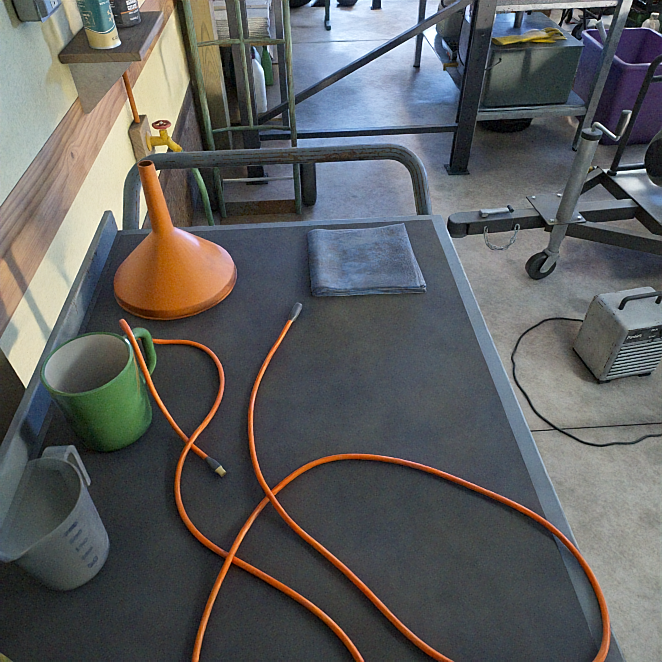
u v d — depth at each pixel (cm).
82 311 68.5
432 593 43.8
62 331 62.6
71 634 42.1
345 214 246.4
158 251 67.5
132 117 163.9
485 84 267.4
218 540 47.2
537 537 47.0
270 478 51.5
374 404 57.8
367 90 355.7
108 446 53.0
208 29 246.4
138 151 162.3
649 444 154.8
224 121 275.5
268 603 43.4
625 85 267.3
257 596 43.8
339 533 47.5
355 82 366.6
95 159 131.3
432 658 40.5
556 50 257.1
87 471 52.5
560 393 168.7
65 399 47.6
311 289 71.4
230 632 41.9
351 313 68.4
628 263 216.2
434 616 42.5
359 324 66.9
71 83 120.8
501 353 181.6
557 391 169.3
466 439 54.4
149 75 186.4
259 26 269.3
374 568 45.3
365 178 270.4
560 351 181.8
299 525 48.1
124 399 50.3
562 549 46.5
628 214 200.8
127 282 69.0
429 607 43.0
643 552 132.6
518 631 41.7
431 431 55.2
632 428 158.9
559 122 314.0
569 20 448.7
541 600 43.3
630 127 201.1
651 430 158.3
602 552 132.7
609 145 291.5
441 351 63.3
